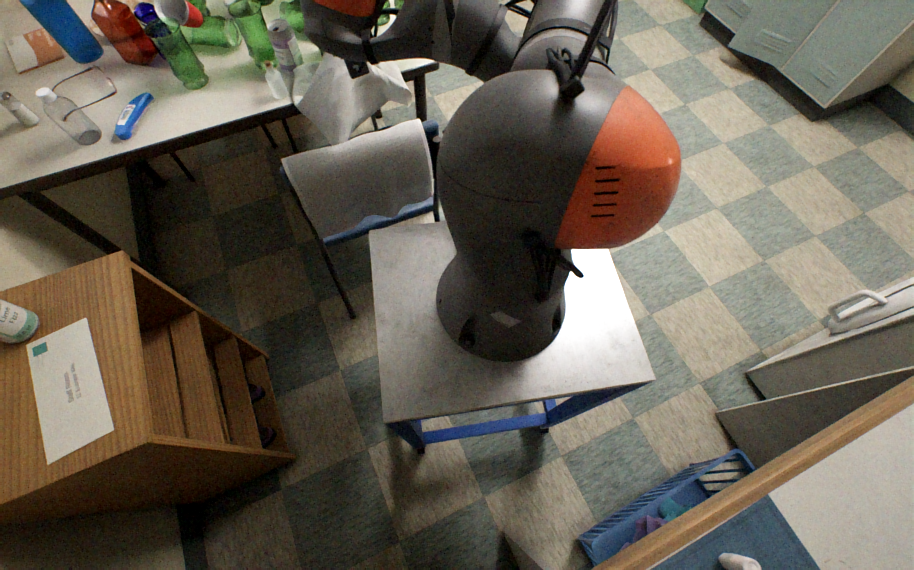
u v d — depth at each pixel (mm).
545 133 338
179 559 1149
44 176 959
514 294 540
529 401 699
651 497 1216
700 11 2467
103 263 819
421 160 954
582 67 334
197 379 998
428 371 688
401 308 738
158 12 994
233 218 1801
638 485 1356
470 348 695
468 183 381
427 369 690
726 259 1737
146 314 1006
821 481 551
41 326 760
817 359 1232
